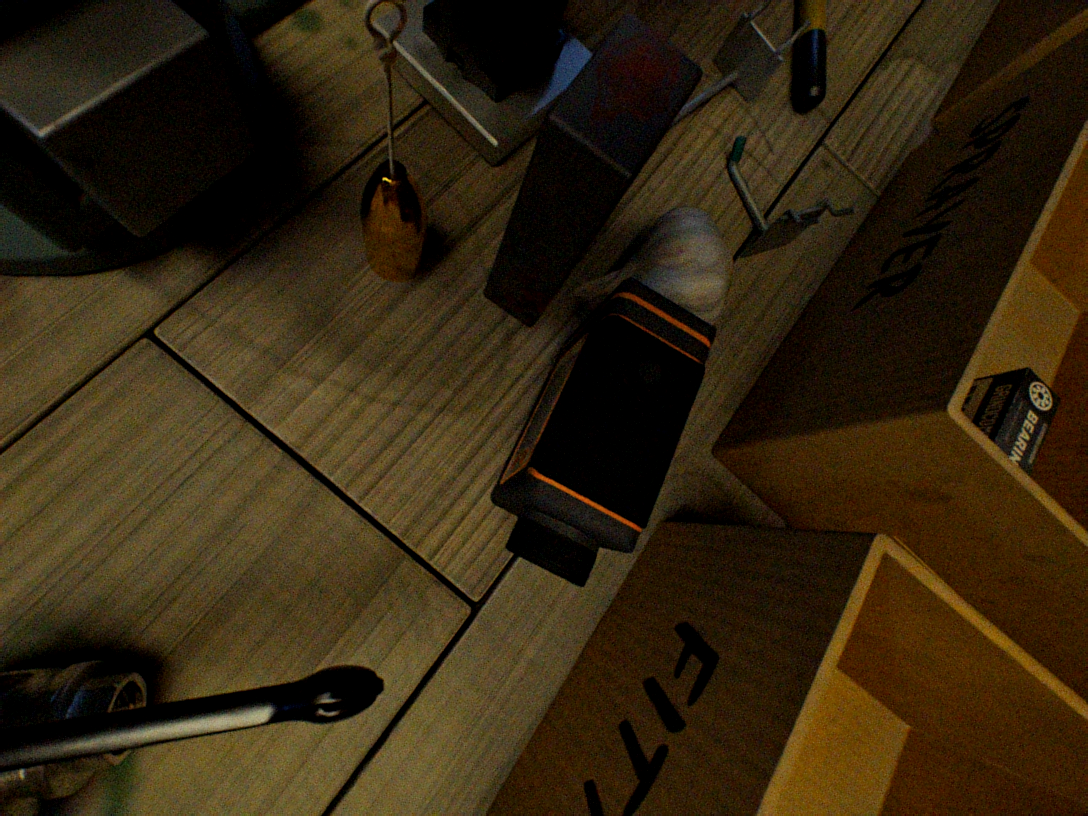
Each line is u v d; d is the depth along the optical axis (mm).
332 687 112
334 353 213
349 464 206
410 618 199
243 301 209
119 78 120
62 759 102
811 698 111
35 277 192
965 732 195
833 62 330
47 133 114
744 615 145
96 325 194
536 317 223
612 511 153
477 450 220
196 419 195
